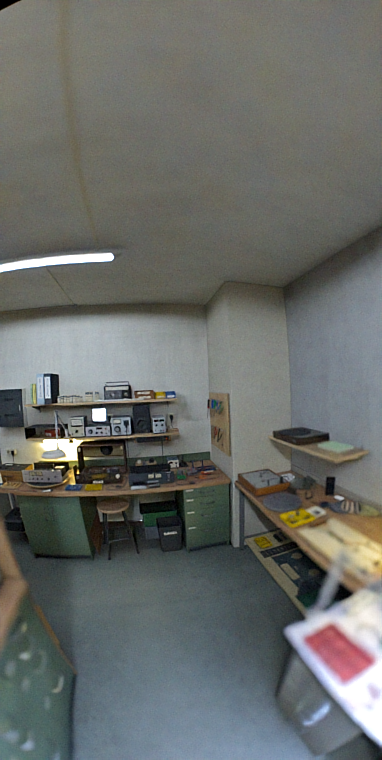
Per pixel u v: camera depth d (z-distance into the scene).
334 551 1.031
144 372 2.845
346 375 1.697
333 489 1.718
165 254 1.722
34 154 0.591
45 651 0.579
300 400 2.298
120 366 2.776
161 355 2.894
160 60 0.309
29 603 0.674
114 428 2.474
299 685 0.474
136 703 0.585
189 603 1.524
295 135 0.644
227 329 2.306
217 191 1.054
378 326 1.366
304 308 2.141
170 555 2.196
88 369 2.683
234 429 2.296
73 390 2.637
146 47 0.246
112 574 1.829
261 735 0.357
